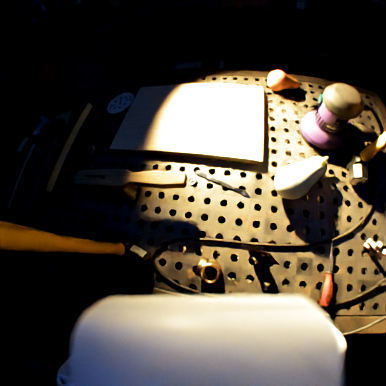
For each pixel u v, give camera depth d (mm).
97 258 393
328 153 367
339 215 317
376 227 286
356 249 285
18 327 1204
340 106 253
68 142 490
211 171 639
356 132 315
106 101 611
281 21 846
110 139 521
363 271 324
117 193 403
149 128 474
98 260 391
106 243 285
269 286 305
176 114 473
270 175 380
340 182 339
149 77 608
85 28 1080
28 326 1192
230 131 417
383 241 260
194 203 393
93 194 431
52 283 1302
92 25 3377
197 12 893
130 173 362
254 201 368
